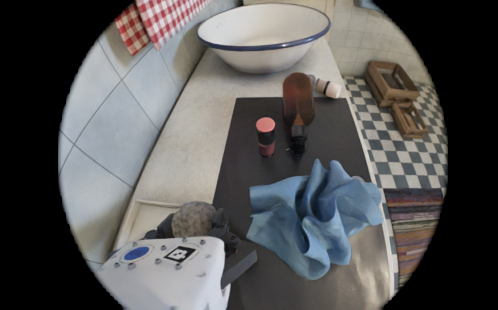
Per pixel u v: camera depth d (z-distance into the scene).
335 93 0.379
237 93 0.448
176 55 0.457
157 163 0.348
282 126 0.368
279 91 0.435
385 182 1.042
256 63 0.418
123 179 0.306
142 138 0.354
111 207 0.277
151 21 0.221
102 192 0.259
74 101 0.199
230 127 0.382
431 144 1.151
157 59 0.380
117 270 0.103
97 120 0.246
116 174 0.289
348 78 1.664
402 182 1.026
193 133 0.384
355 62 1.561
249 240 0.252
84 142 0.225
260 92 0.441
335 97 0.388
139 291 0.084
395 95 1.277
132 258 0.117
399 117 1.238
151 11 0.217
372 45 1.392
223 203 0.287
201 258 0.118
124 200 0.308
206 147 0.358
